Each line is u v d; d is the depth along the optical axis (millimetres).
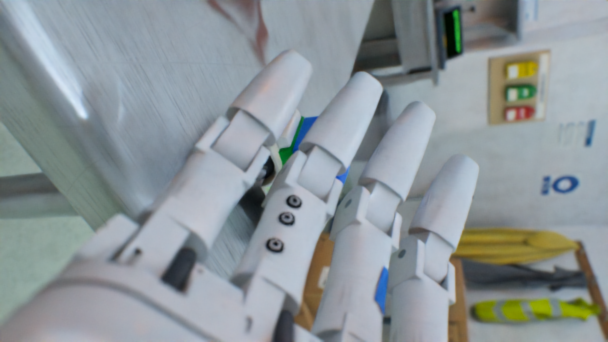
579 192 2719
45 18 84
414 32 1678
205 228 67
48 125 93
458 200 109
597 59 1946
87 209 113
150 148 113
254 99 88
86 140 96
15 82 86
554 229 2960
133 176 107
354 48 393
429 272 100
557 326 2399
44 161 103
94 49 96
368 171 106
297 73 95
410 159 108
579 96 2089
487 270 2647
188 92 132
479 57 2089
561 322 2410
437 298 92
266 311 64
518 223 3034
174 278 54
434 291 93
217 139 87
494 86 2157
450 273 102
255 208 171
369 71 2295
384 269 87
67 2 90
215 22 151
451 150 2752
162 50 121
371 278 83
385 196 103
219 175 75
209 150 78
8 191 216
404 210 3234
